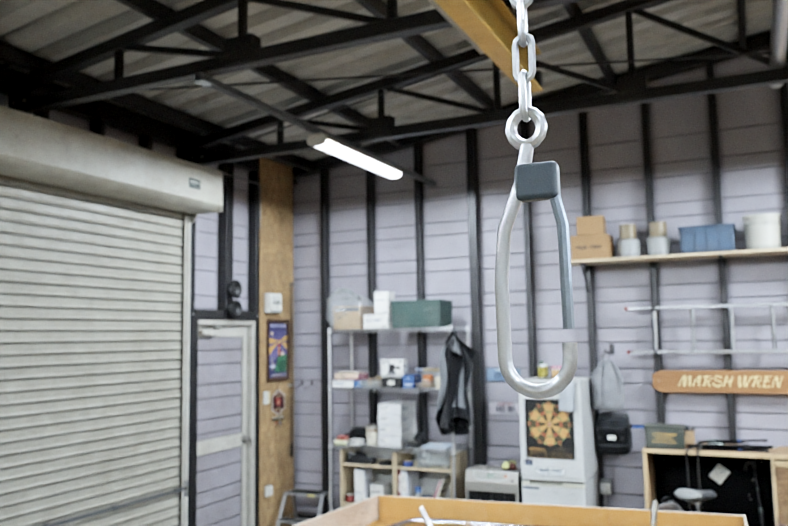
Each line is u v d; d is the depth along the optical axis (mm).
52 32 4427
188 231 6084
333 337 7396
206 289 6491
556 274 6494
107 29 4519
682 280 6048
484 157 6875
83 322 5111
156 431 5672
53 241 4931
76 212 5115
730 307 5727
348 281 7378
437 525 3948
